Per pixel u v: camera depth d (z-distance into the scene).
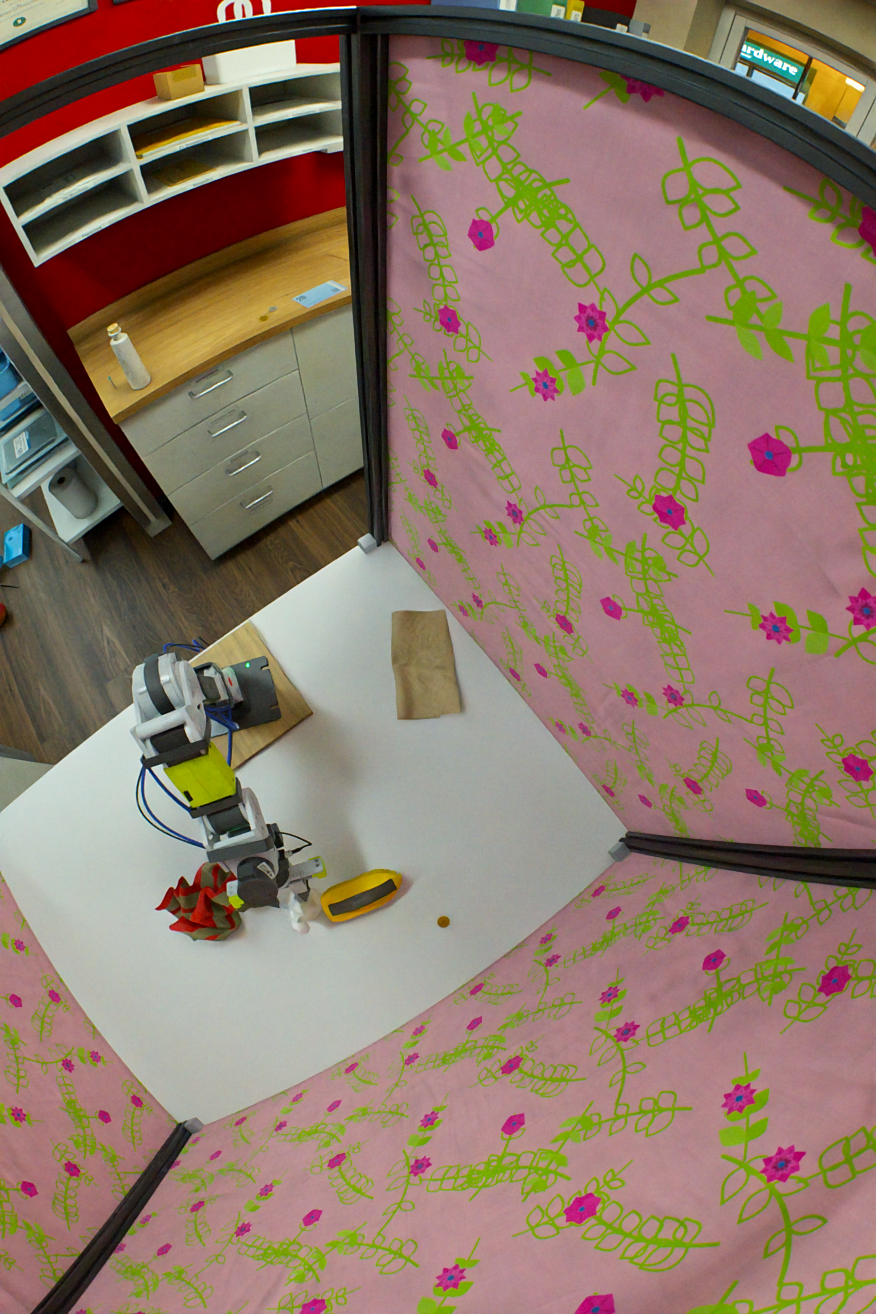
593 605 0.549
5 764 1.167
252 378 1.128
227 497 1.473
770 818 0.456
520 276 0.311
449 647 0.975
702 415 0.274
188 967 0.782
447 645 0.977
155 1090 0.686
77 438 1.208
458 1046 0.590
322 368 1.252
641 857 0.797
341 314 1.109
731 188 0.139
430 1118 0.441
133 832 0.852
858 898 0.307
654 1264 0.107
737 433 0.259
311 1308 0.146
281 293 1.054
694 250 0.189
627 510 0.404
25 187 0.516
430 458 0.651
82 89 0.105
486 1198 0.260
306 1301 0.157
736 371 0.228
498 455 0.516
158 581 1.777
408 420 0.628
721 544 0.332
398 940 0.819
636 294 0.246
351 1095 0.591
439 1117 0.435
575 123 0.167
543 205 0.240
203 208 0.897
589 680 0.669
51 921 0.782
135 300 1.021
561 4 0.389
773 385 0.212
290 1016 0.766
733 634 0.375
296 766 0.904
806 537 0.257
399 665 0.955
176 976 0.775
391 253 0.400
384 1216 0.280
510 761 0.919
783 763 0.395
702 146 0.128
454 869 0.860
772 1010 0.283
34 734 1.589
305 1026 0.761
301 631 0.977
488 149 0.226
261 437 1.350
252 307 1.035
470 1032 0.613
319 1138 0.492
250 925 0.816
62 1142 0.395
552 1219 0.201
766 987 0.315
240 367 1.070
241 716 0.901
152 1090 0.685
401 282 0.426
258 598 1.768
